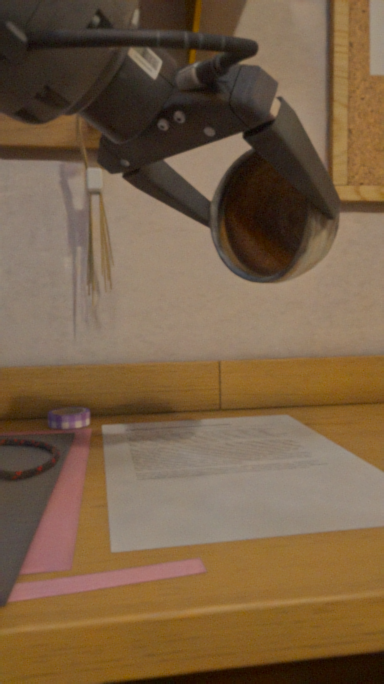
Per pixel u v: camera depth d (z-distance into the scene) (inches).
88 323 24.90
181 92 10.45
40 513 13.15
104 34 8.08
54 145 23.42
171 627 9.23
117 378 24.66
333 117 25.18
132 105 10.52
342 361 26.21
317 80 25.61
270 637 9.51
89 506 13.96
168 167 14.33
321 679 23.12
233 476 16.08
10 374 23.95
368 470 16.47
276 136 10.57
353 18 25.15
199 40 8.47
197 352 25.76
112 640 9.09
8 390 23.99
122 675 9.17
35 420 24.00
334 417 23.72
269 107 10.11
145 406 24.95
